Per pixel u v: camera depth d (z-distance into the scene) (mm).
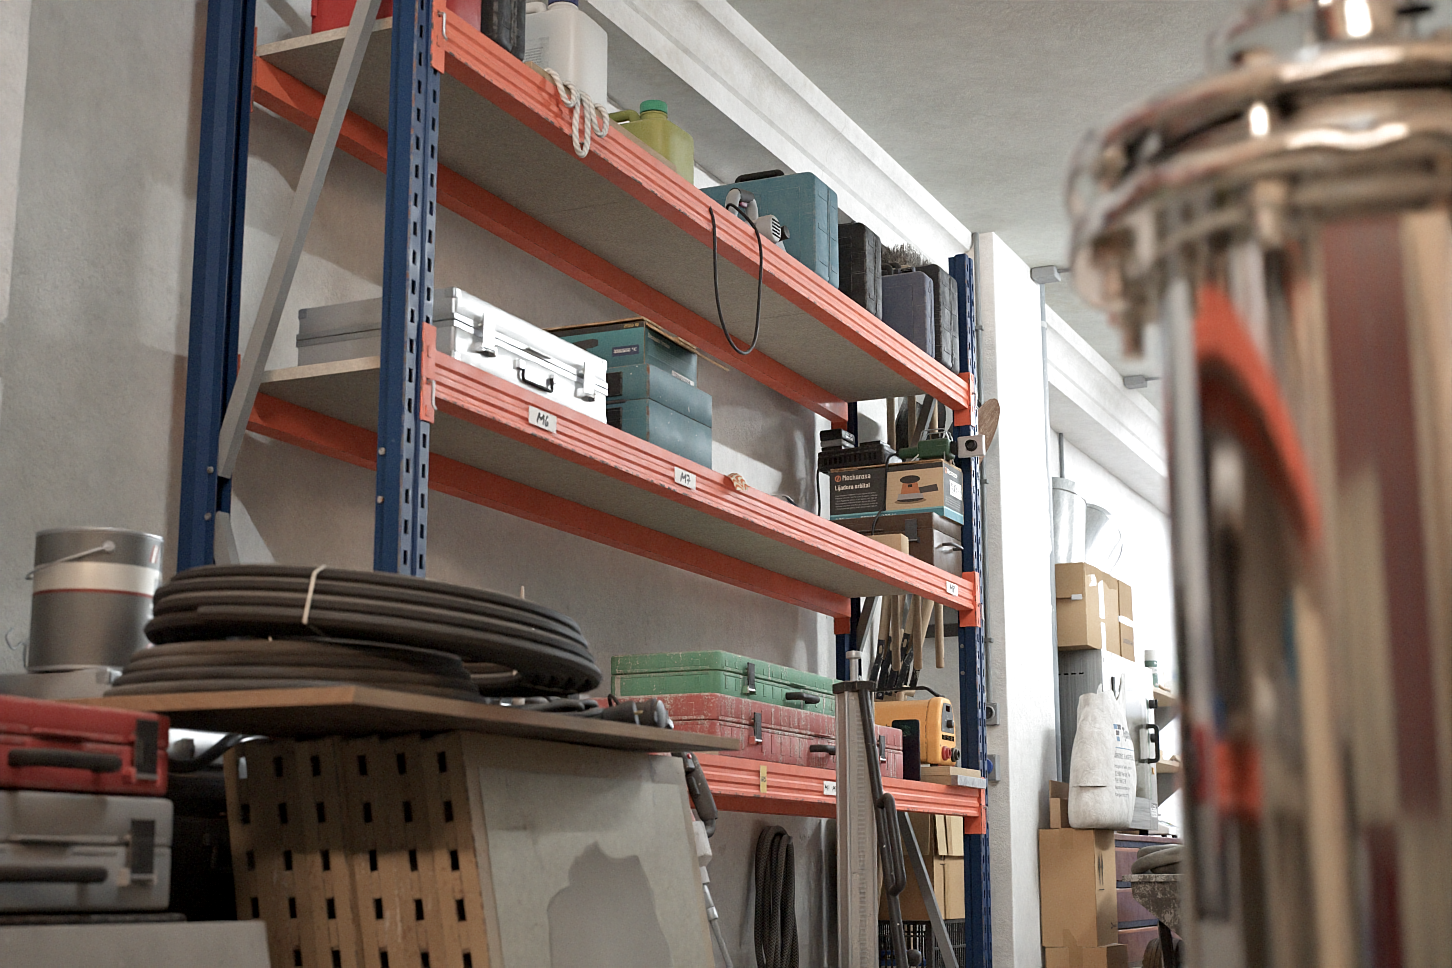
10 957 1827
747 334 5443
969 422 6046
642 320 4151
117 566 2626
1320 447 865
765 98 5543
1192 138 918
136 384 3414
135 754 2151
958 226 6925
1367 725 835
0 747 1977
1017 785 6743
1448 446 846
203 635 2372
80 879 2010
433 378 3291
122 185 3423
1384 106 874
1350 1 930
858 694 4173
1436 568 837
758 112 5511
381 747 2579
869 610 6105
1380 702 834
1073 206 1011
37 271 3216
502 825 2559
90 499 3286
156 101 3523
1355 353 865
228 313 3498
